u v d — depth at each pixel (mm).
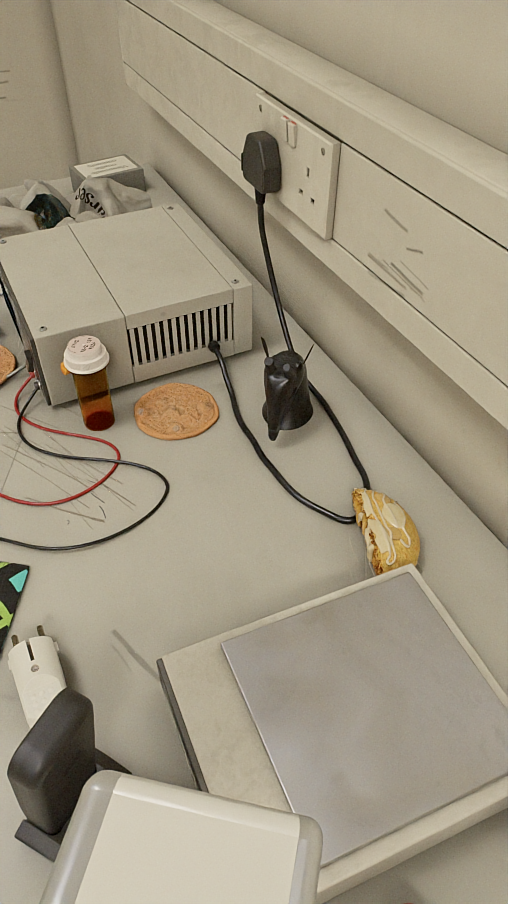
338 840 381
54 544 591
